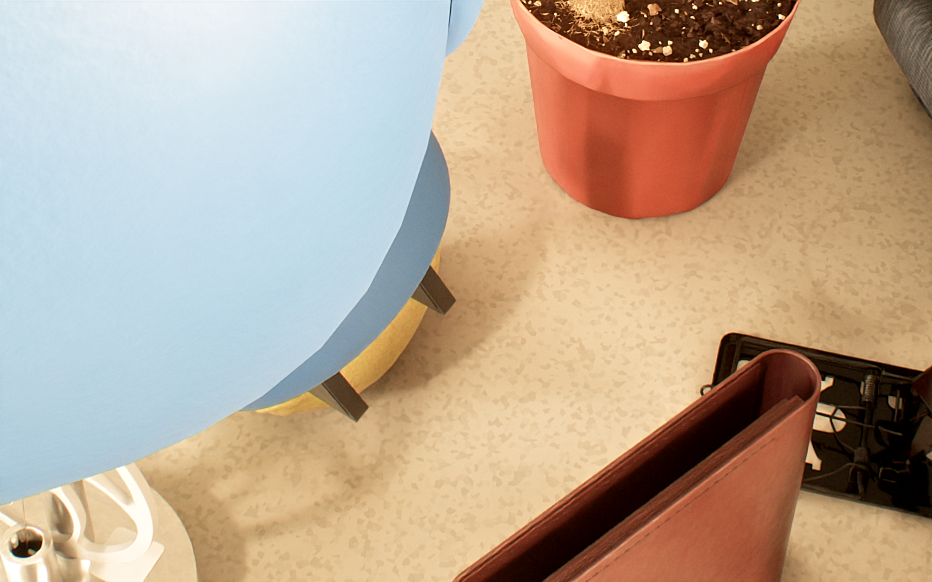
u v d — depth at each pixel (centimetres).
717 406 51.5
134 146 6.5
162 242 6.8
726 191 69.4
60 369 7.0
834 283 66.3
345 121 7.1
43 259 6.6
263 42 6.6
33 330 6.8
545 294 65.7
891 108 72.8
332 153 7.2
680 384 62.9
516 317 64.9
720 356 63.6
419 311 60.3
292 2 6.6
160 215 6.7
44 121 6.2
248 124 6.7
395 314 38.8
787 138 71.5
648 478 50.9
